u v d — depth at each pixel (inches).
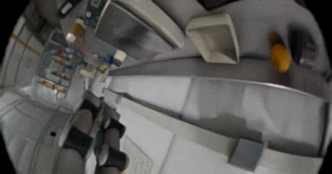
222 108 12.35
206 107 13.89
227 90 12.51
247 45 8.48
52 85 66.38
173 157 14.66
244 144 7.50
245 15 5.23
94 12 7.42
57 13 5.02
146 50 12.93
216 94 13.43
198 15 7.80
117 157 2.08
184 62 17.23
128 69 32.82
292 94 6.01
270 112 7.97
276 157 4.96
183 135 12.95
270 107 8.09
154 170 16.01
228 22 5.82
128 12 6.48
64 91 79.40
